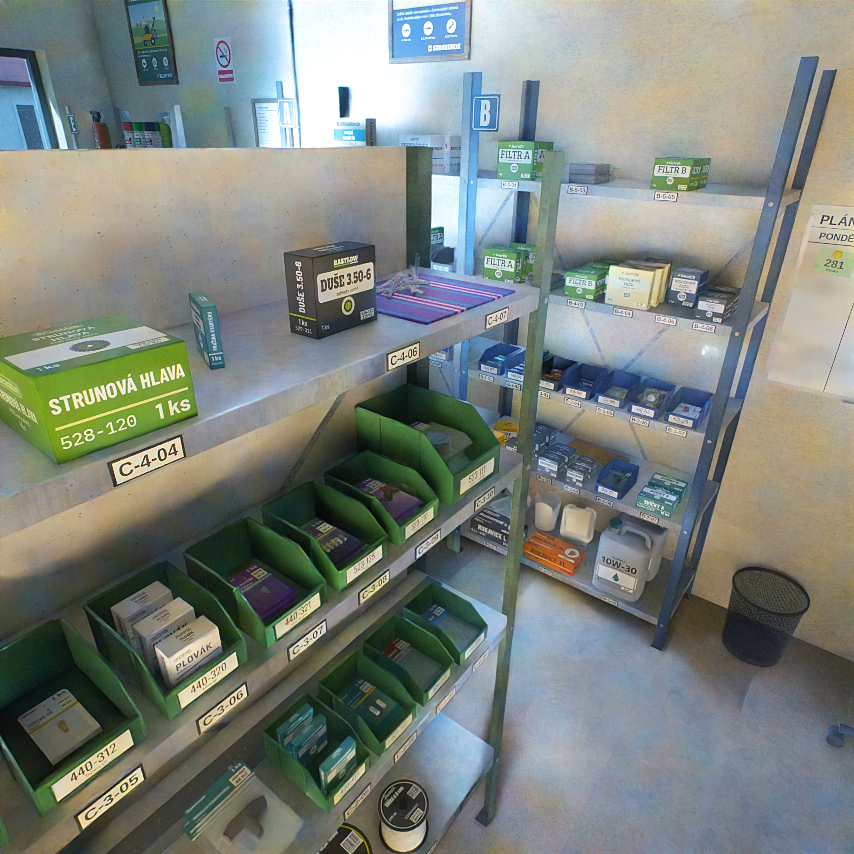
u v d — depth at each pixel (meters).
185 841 0.954
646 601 2.370
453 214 2.677
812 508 2.187
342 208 1.008
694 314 1.877
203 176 0.797
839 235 1.846
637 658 2.289
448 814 1.464
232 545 0.862
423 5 2.408
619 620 2.466
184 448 0.546
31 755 0.614
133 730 0.619
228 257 0.862
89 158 0.683
